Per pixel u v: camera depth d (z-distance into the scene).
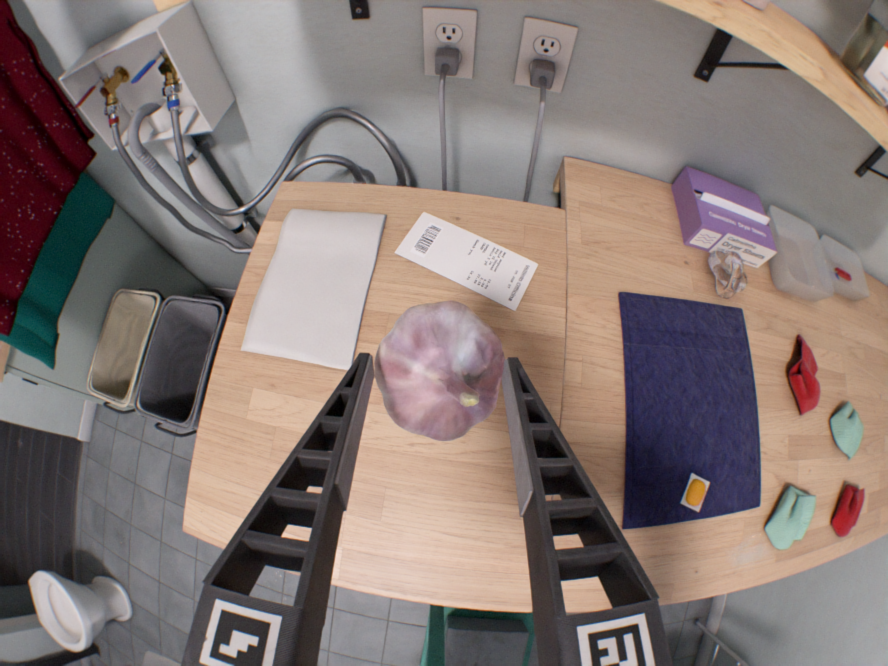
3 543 0.931
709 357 0.449
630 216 0.529
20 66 0.206
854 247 0.483
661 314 0.470
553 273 0.492
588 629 0.056
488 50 0.406
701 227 0.465
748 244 0.461
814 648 0.419
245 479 0.402
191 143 0.560
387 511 0.395
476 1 0.335
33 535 1.013
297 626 0.056
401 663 1.013
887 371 0.436
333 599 1.096
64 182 0.443
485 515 0.394
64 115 0.374
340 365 0.447
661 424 0.421
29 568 0.926
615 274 0.494
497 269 0.493
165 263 1.120
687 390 0.435
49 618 0.599
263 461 0.411
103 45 0.293
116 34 0.303
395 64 0.446
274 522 0.086
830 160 0.346
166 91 0.389
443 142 0.486
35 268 0.492
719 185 0.489
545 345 0.459
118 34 0.299
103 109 0.394
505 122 0.528
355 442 0.111
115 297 0.874
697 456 0.405
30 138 0.313
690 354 0.450
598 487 0.402
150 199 0.806
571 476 0.096
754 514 0.375
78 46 0.295
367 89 0.495
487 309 0.475
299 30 0.386
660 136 0.473
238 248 0.812
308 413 0.431
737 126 0.394
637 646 0.051
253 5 0.333
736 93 0.343
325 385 0.442
